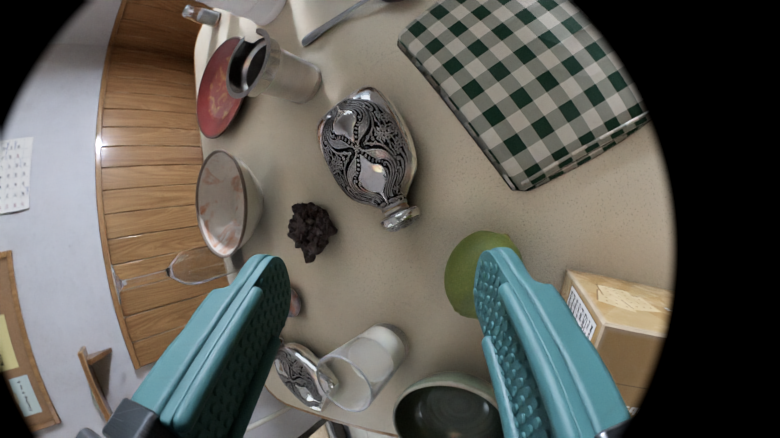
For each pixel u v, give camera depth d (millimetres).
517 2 119
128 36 683
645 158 92
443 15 165
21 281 439
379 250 267
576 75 112
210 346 57
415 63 199
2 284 376
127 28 639
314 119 289
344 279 303
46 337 476
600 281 120
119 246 726
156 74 868
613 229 122
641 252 106
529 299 54
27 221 473
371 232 270
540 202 162
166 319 814
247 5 255
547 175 151
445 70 183
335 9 236
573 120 126
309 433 1241
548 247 163
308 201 317
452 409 223
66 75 548
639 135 91
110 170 718
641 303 79
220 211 407
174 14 696
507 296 58
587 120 118
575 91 117
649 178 92
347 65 246
